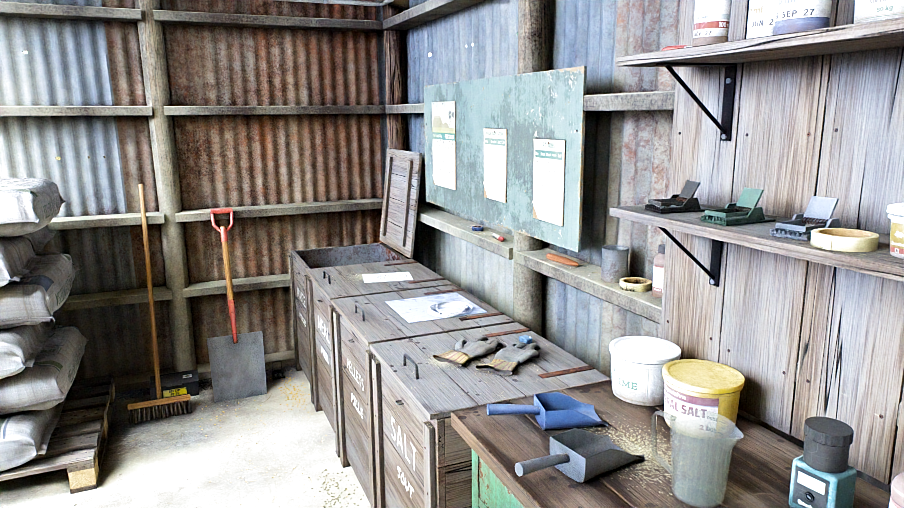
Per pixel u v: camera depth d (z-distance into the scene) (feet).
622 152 7.151
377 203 13.684
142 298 12.279
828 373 4.519
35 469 8.940
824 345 4.526
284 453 10.143
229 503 8.873
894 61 3.931
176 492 9.155
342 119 13.552
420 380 6.469
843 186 4.292
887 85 3.980
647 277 6.938
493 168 8.959
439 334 7.802
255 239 13.376
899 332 4.047
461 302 9.004
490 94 8.879
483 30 10.119
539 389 6.228
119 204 12.320
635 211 5.080
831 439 3.711
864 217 4.181
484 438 4.854
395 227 12.766
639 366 5.275
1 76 11.250
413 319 8.355
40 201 9.060
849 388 4.387
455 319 8.360
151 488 9.265
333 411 10.314
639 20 6.784
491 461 4.632
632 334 7.283
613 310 7.561
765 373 5.012
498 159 8.797
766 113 4.788
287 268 13.767
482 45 10.177
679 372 4.983
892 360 4.104
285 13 12.766
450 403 5.951
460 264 11.841
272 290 13.705
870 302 4.197
